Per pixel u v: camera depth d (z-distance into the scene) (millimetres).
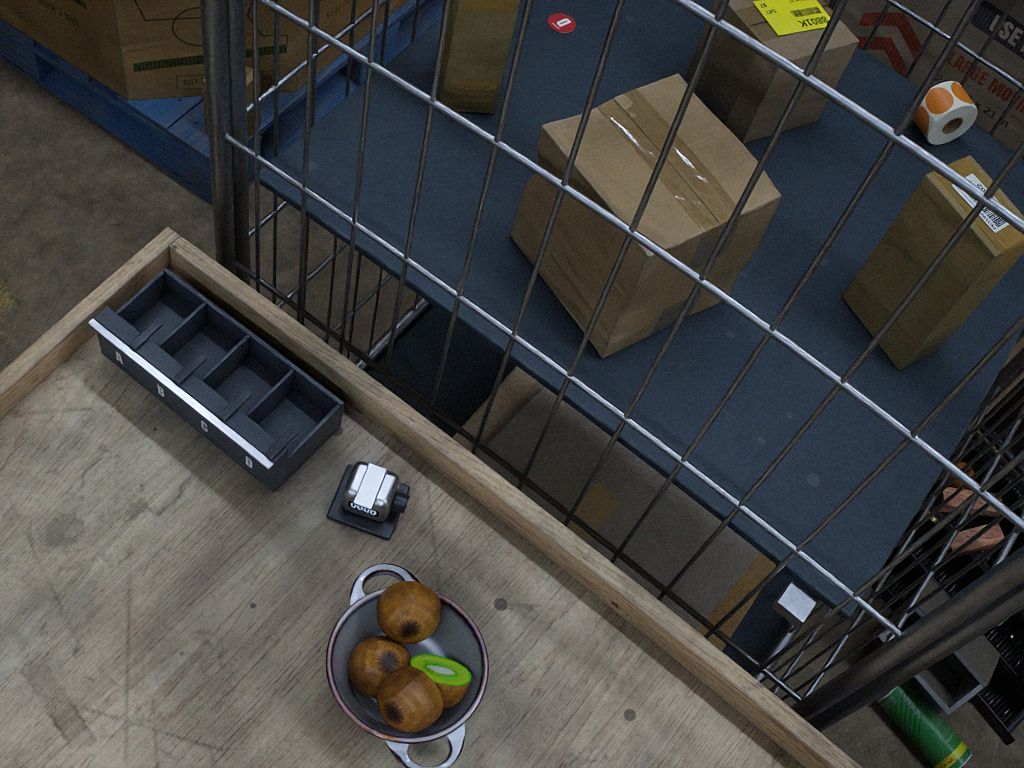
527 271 1092
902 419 1007
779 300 1066
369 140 1168
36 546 1112
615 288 973
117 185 2372
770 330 748
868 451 995
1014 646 1819
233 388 1155
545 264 1067
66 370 1190
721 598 1639
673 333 828
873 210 1106
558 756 1001
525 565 1076
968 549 1850
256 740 1024
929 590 1776
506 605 1061
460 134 1166
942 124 1105
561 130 961
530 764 1000
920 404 1012
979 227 865
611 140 954
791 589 961
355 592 1020
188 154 2255
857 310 1049
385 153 1160
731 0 1071
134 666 1058
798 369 1034
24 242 2326
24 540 1115
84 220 2339
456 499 1107
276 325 1151
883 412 717
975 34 1951
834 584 880
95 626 1076
